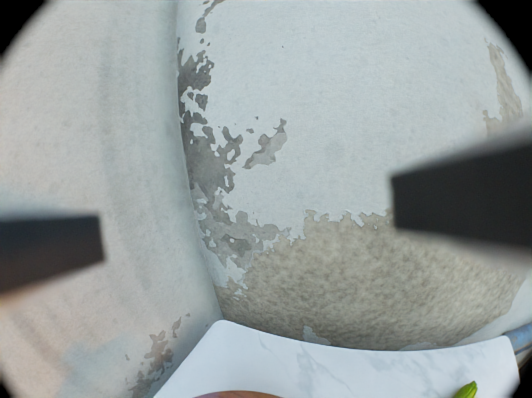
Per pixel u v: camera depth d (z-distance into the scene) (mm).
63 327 87
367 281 200
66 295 98
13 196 52
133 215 175
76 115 95
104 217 142
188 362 199
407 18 68
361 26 97
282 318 282
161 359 198
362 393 134
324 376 169
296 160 183
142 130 169
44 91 54
